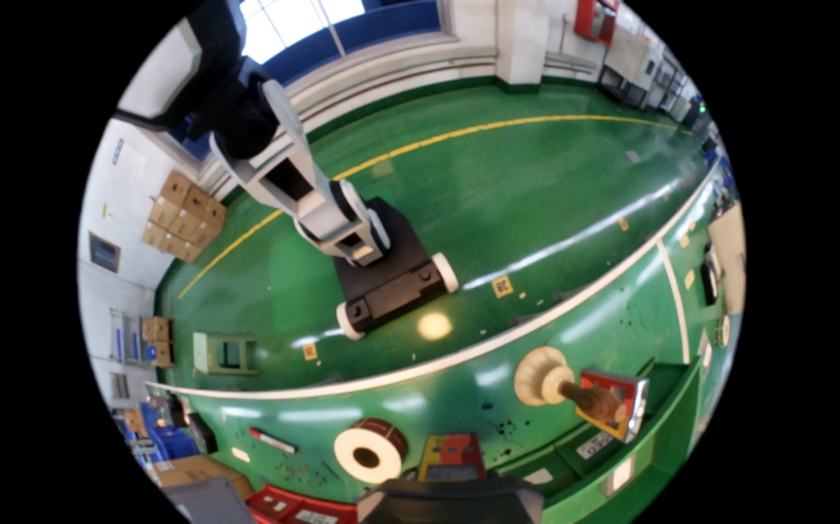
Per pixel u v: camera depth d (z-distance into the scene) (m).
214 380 1.174
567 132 1.230
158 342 1.188
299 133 0.295
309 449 0.224
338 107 1.486
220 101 0.135
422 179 1.296
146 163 0.573
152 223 0.890
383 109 1.665
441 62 1.280
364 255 0.801
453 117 1.458
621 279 0.211
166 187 0.846
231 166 0.258
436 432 0.212
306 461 0.216
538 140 1.245
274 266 1.339
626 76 0.709
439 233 1.161
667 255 0.185
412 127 1.492
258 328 1.219
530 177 1.161
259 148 0.269
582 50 0.865
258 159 1.578
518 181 1.168
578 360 0.200
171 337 1.564
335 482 0.198
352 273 0.999
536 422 0.188
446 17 0.858
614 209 0.967
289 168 0.362
